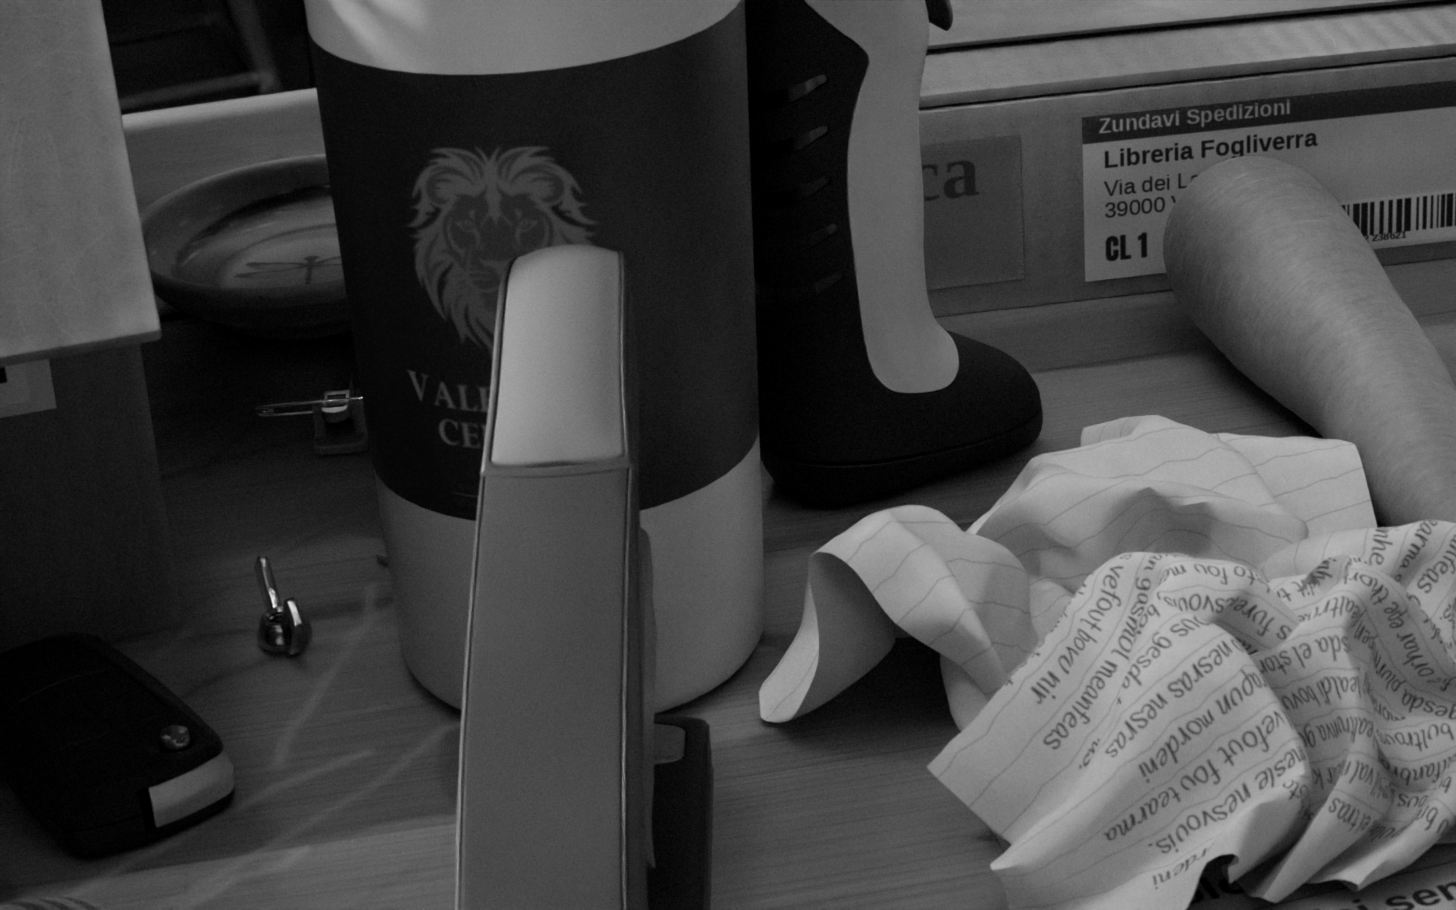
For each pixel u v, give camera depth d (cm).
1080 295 77.5
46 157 51.3
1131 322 76.3
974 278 76.9
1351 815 52.9
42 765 57.2
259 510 69.8
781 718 59.7
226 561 67.6
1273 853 53.2
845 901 54.5
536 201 54.9
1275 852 53.2
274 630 63.4
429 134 54.6
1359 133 76.8
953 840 56.0
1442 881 53.7
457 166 54.7
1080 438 70.6
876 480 67.5
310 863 56.5
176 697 59.6
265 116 94.1
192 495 70.7
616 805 43.0
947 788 57.6
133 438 62.9
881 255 65.6
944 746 59.0
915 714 60.1
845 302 65.7
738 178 57.6
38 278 50.1
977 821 56.5
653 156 55.3
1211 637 53.4
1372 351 66.2
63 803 56.3
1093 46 77.4
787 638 63.1
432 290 56.1
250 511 69.8
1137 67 75.8
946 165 75.5
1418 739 54.7
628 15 54.0
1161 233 77.1
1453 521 62.2
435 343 56.7
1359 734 52.9
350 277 58.1
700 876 52.7
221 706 61.9
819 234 65.0
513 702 44.4
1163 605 53.8
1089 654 55.0
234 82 313.5
